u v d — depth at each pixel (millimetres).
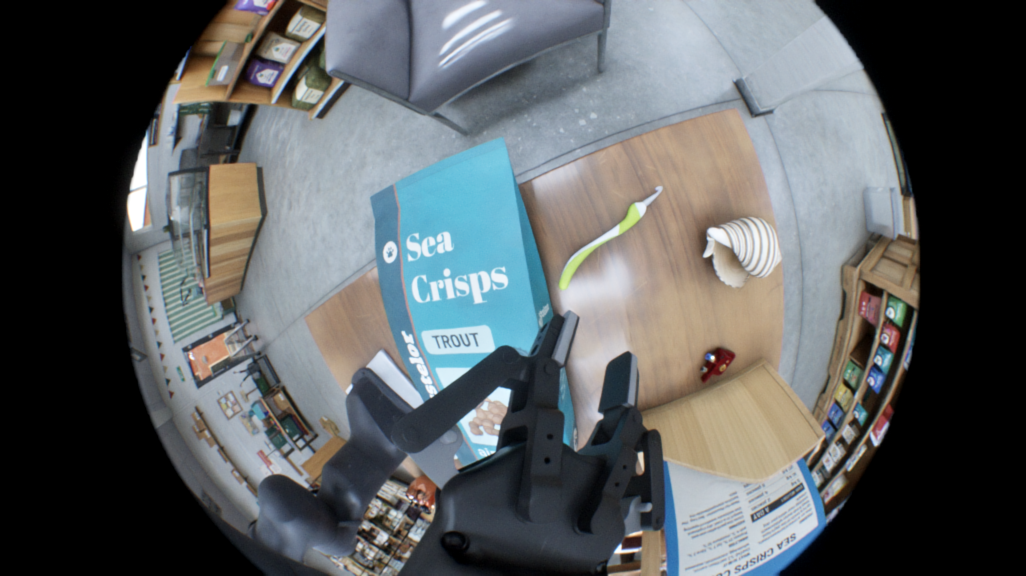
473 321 228
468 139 966
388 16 340
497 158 222
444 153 1006
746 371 240
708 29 517
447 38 442
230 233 1215
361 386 390
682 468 192
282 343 2098
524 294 217
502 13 394
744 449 142
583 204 263
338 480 221
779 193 657
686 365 274
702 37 551
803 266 674
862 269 358
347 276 1350
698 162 215
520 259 216
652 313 271
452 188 240
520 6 379
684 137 213
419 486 464
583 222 267
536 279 270
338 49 277
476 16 401
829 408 531
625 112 788
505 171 223
